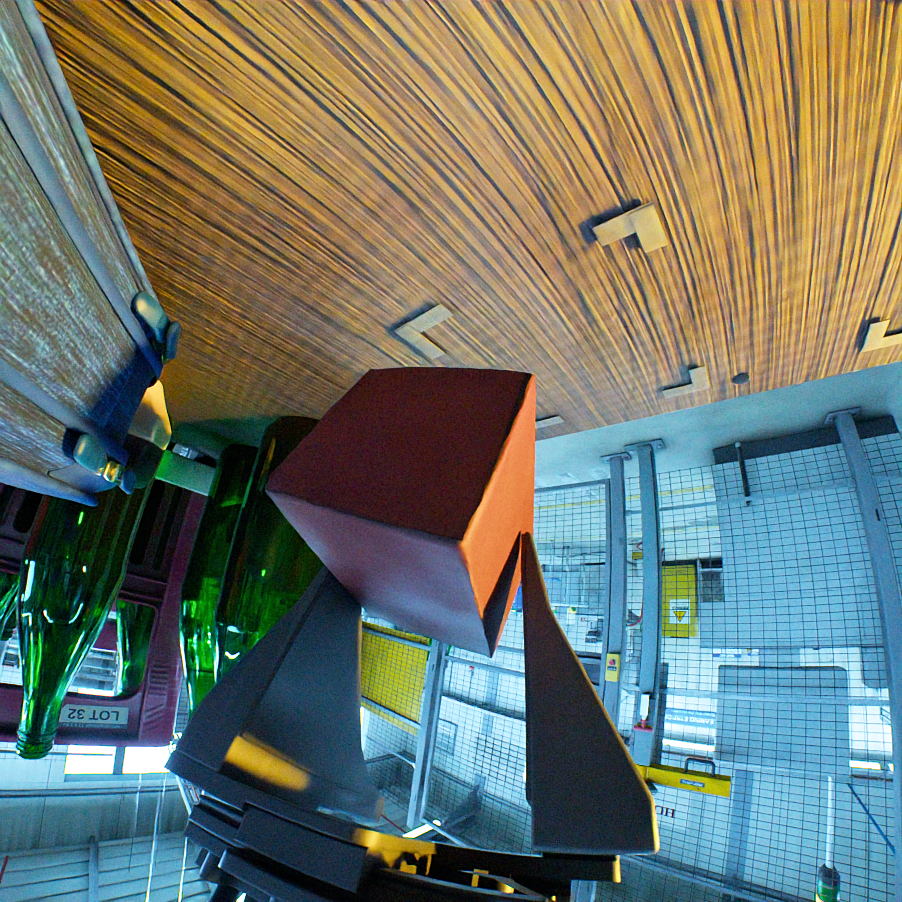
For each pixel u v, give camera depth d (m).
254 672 0.080
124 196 0.091
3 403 0.064
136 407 0.142
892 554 0.816
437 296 0.135
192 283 0.134
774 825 2.599
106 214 0.088
